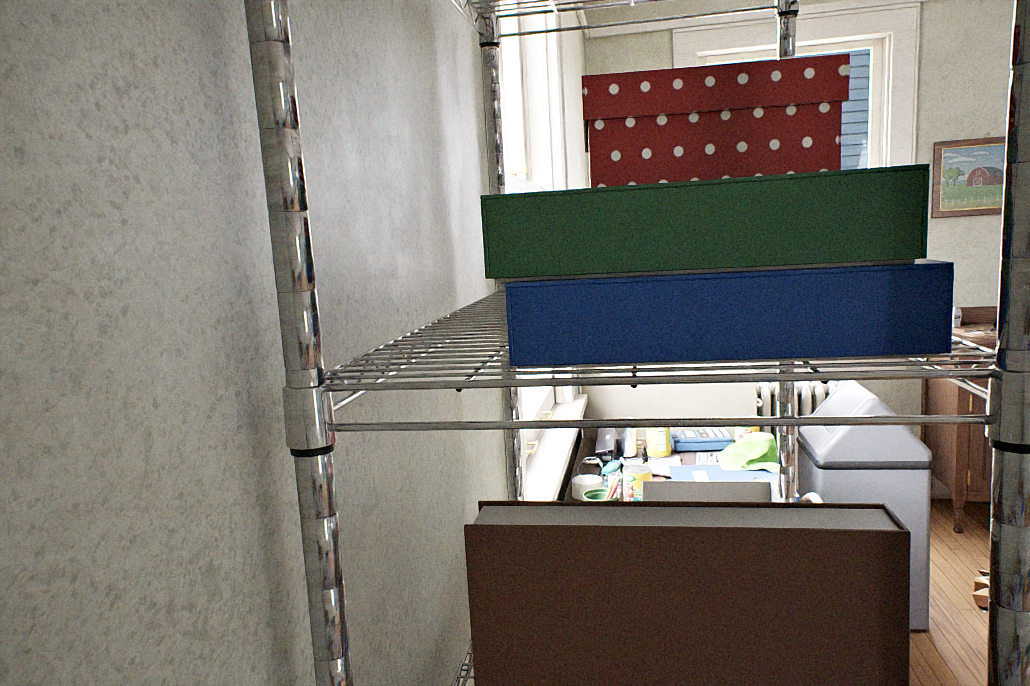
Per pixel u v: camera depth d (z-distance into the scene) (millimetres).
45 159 361
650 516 539
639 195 482
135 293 419
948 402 3548
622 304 488
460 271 1148
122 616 403
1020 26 402
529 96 2427
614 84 536
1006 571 441
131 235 418
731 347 482
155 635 429
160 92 448
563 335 496
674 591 517
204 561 476
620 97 536
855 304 468
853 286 466
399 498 841
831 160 534
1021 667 446
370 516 753
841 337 472
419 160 956
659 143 542
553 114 2424
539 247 500
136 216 422
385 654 785
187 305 465
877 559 492
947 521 3661
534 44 2399
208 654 478
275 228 476
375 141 800
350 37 742
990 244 3749
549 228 497
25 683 343
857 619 500
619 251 490
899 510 2660
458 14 1189
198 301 477
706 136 539
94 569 384
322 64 674
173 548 446
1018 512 433
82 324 380
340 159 706
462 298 1155
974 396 3412
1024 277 414
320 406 493
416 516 899
